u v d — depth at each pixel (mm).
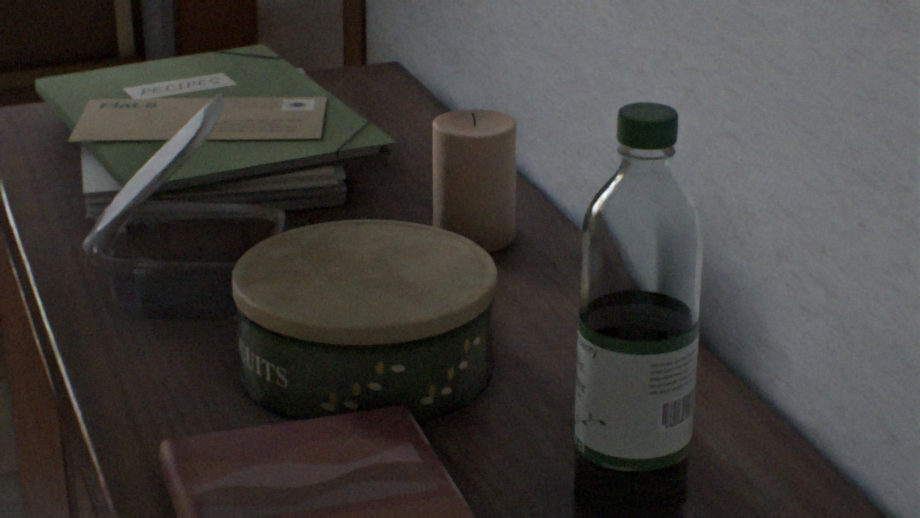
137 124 1611
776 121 1205
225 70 1757
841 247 1147
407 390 1196
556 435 1197
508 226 1468
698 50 1298
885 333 1110
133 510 1107
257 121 1618
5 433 2934
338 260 1268
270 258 1270
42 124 1743
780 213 1217
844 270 1147
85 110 1646
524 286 1408
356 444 1128
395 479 1090
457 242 1297
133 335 1327
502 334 1332
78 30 3237
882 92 1075
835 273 1158
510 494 1129
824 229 1164
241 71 1754
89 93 1696
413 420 1157
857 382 1150
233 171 1525
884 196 1090
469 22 1746
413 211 1544
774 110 1205
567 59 1530
